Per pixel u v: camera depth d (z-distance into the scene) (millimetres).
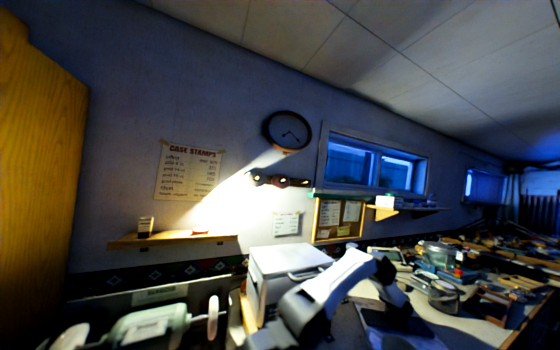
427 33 568
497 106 974
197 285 446
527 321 583
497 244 1291
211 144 649
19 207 345
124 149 537
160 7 545
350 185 1067
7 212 326
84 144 497
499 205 1992
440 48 622
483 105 974
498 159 2113
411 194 1288
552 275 991
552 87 786
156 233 558
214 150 651
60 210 442
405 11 505
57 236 443
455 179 1603
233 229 672
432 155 1367
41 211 392
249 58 696
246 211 723
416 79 797
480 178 1756
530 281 866
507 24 522
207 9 541
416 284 750
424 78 786
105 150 518
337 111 918
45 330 443
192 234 562
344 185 1044
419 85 838
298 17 546
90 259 515
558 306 964
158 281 595
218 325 472
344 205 963
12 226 337
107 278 535
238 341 434
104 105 512
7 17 365
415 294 696
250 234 736
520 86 794
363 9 508
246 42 656
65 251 475
